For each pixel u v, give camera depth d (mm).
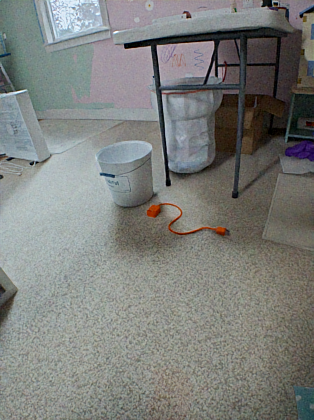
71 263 887
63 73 2666
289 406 438
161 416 464
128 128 2292
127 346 609
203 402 479
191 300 704
